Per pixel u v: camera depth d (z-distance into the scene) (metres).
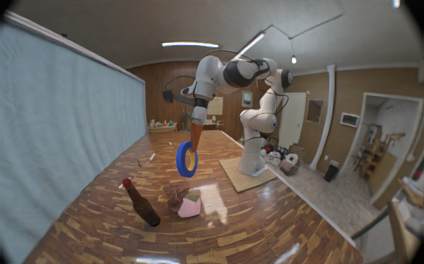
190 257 0.132
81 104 0.235
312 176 1.221
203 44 1.322
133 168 0.526
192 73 2.183
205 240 0.192
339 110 0.784
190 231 0.222
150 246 0.138
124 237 0.130
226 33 1.006
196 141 0.321
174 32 0.933
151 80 2.000
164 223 0.236
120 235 0.129
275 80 0.391
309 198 0.796
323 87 1.057
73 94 0.165
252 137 0.482
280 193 0.349
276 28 0.600
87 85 0.246
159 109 2.318
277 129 3.018
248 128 0.498
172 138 1.188
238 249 0.153
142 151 0.789
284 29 0.556
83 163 0.249
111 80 0.473
